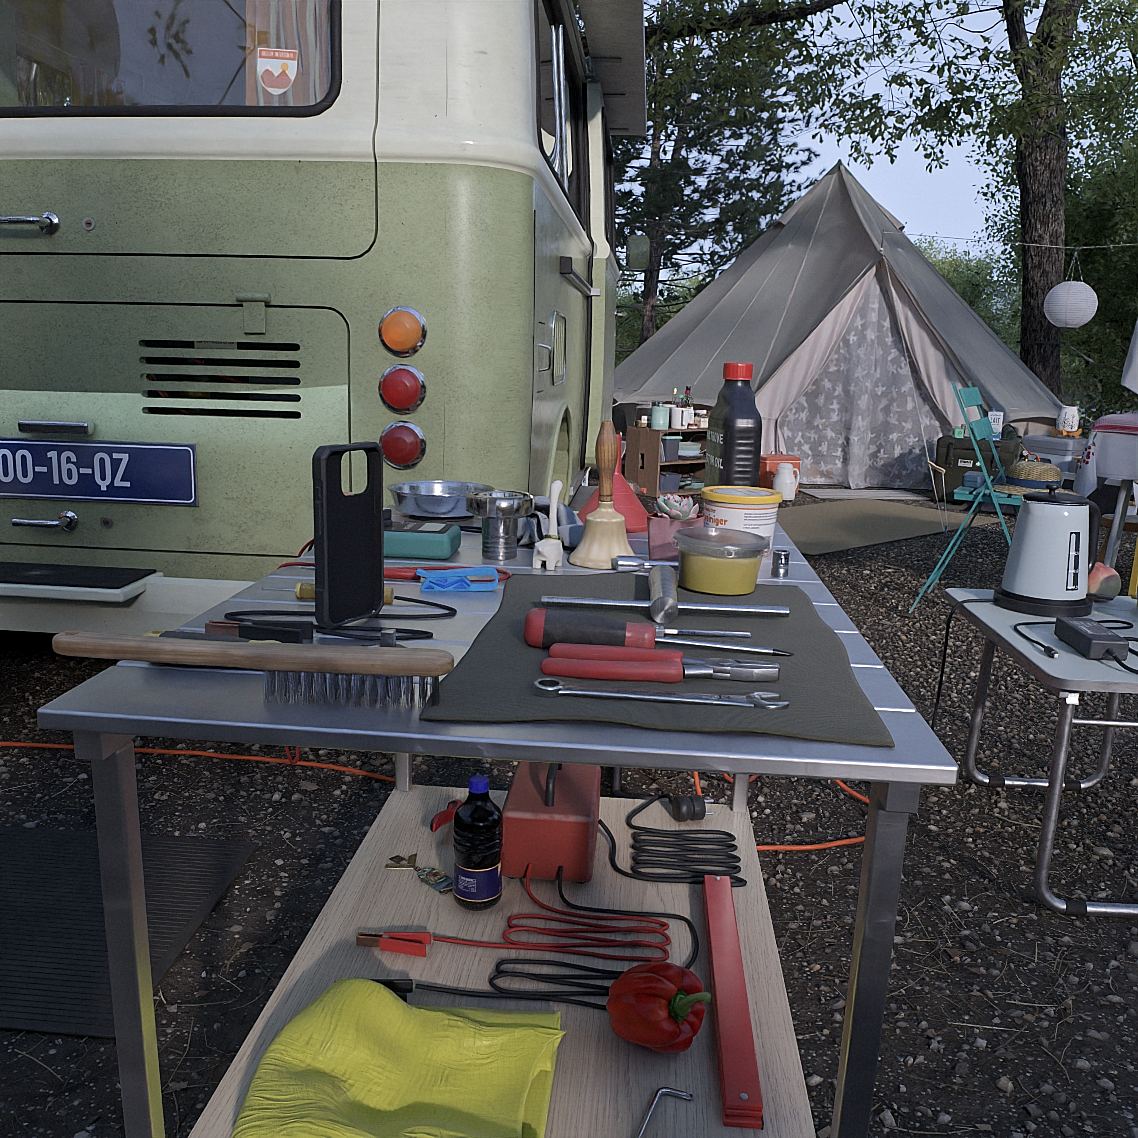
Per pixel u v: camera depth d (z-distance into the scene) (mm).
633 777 2171
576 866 1303
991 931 1613
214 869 1703
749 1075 941
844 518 5781
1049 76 9578
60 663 2801
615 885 1320
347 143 1729
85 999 1348
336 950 1155
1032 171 12065
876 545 5024
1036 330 12550
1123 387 15891
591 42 3055
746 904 1283
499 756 627
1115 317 15088
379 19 1743
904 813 643
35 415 1868
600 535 1135
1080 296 5866
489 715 659
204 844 1788
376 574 891
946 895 1724
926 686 2854
